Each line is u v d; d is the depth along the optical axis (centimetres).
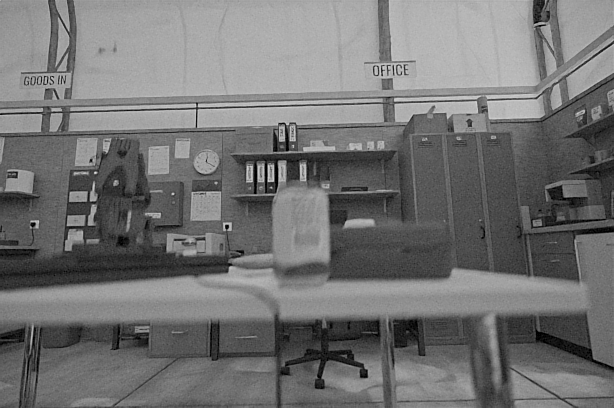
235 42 392.1
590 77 316.2
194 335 244.7
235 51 390.6
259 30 393.5
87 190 325.7
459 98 377.4
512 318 259.4
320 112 377.3
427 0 390.0
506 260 266.1
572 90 338.8
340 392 175.9
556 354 229.3
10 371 221.5
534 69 381.1
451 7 390.6
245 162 323.1
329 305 30.9
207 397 173.7
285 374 201.8
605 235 194.5
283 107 378.9
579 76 329.4
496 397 34.2
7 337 306.4
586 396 164.0
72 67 384.7
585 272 210.0
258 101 347.1
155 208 312.4
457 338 257.7
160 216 311.2
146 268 52.5
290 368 214.6
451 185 276.0
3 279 38.5
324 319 211.0
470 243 268.6
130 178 61.6
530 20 389.6
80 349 271.3
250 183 295.6
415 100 377.7
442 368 207.8
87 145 333.0
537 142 326.9
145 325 276.6
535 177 321.7
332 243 42.9
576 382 181.2
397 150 298.3
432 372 201.4
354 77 383.1
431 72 382.6
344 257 42.4
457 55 385.4
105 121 379.4
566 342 234.7
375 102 343.6
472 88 342.6
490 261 266.2
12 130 379.4
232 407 161.6
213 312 31.0
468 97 377.4
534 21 379.4
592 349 206.0
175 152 330.7
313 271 34.2
